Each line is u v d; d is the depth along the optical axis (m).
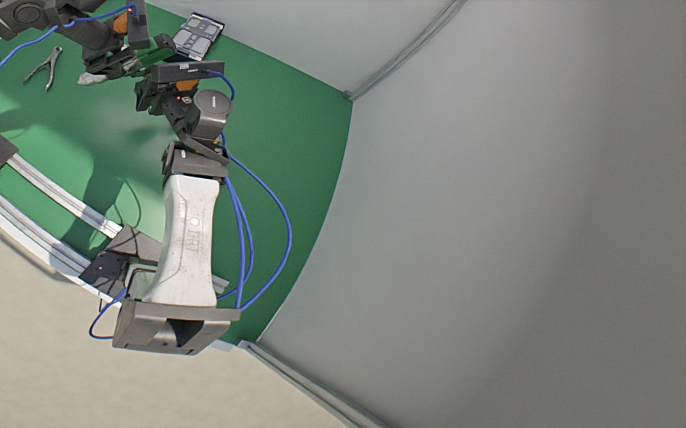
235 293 0.461
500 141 0.188
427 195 0.301
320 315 0.289
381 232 0.352
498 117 0.213
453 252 0.157
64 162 0.716
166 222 0.286
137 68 0.538
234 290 0.249
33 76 0.923
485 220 0.140
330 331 0.227
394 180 0.430
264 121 0.833
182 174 0.318
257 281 0.479
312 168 0.709
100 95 0.883
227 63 1.008
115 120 0.821
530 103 0.148
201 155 0.354
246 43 1.080
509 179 0.137
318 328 0.257
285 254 0.215
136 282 0.310
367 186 0.516
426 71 0.514
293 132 0.803
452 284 0.116
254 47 1.069
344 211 0.532
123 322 0.172
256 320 0.395
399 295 0.183
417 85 0.533
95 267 0.479
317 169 0.705
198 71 0.414
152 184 0.683
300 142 0.776
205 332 0.140
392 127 0.562
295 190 0.661
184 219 0.258
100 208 0.630
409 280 0.192
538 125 0.121
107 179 0.689
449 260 0.152
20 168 0.655
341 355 0.155
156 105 0.463
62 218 0.603
